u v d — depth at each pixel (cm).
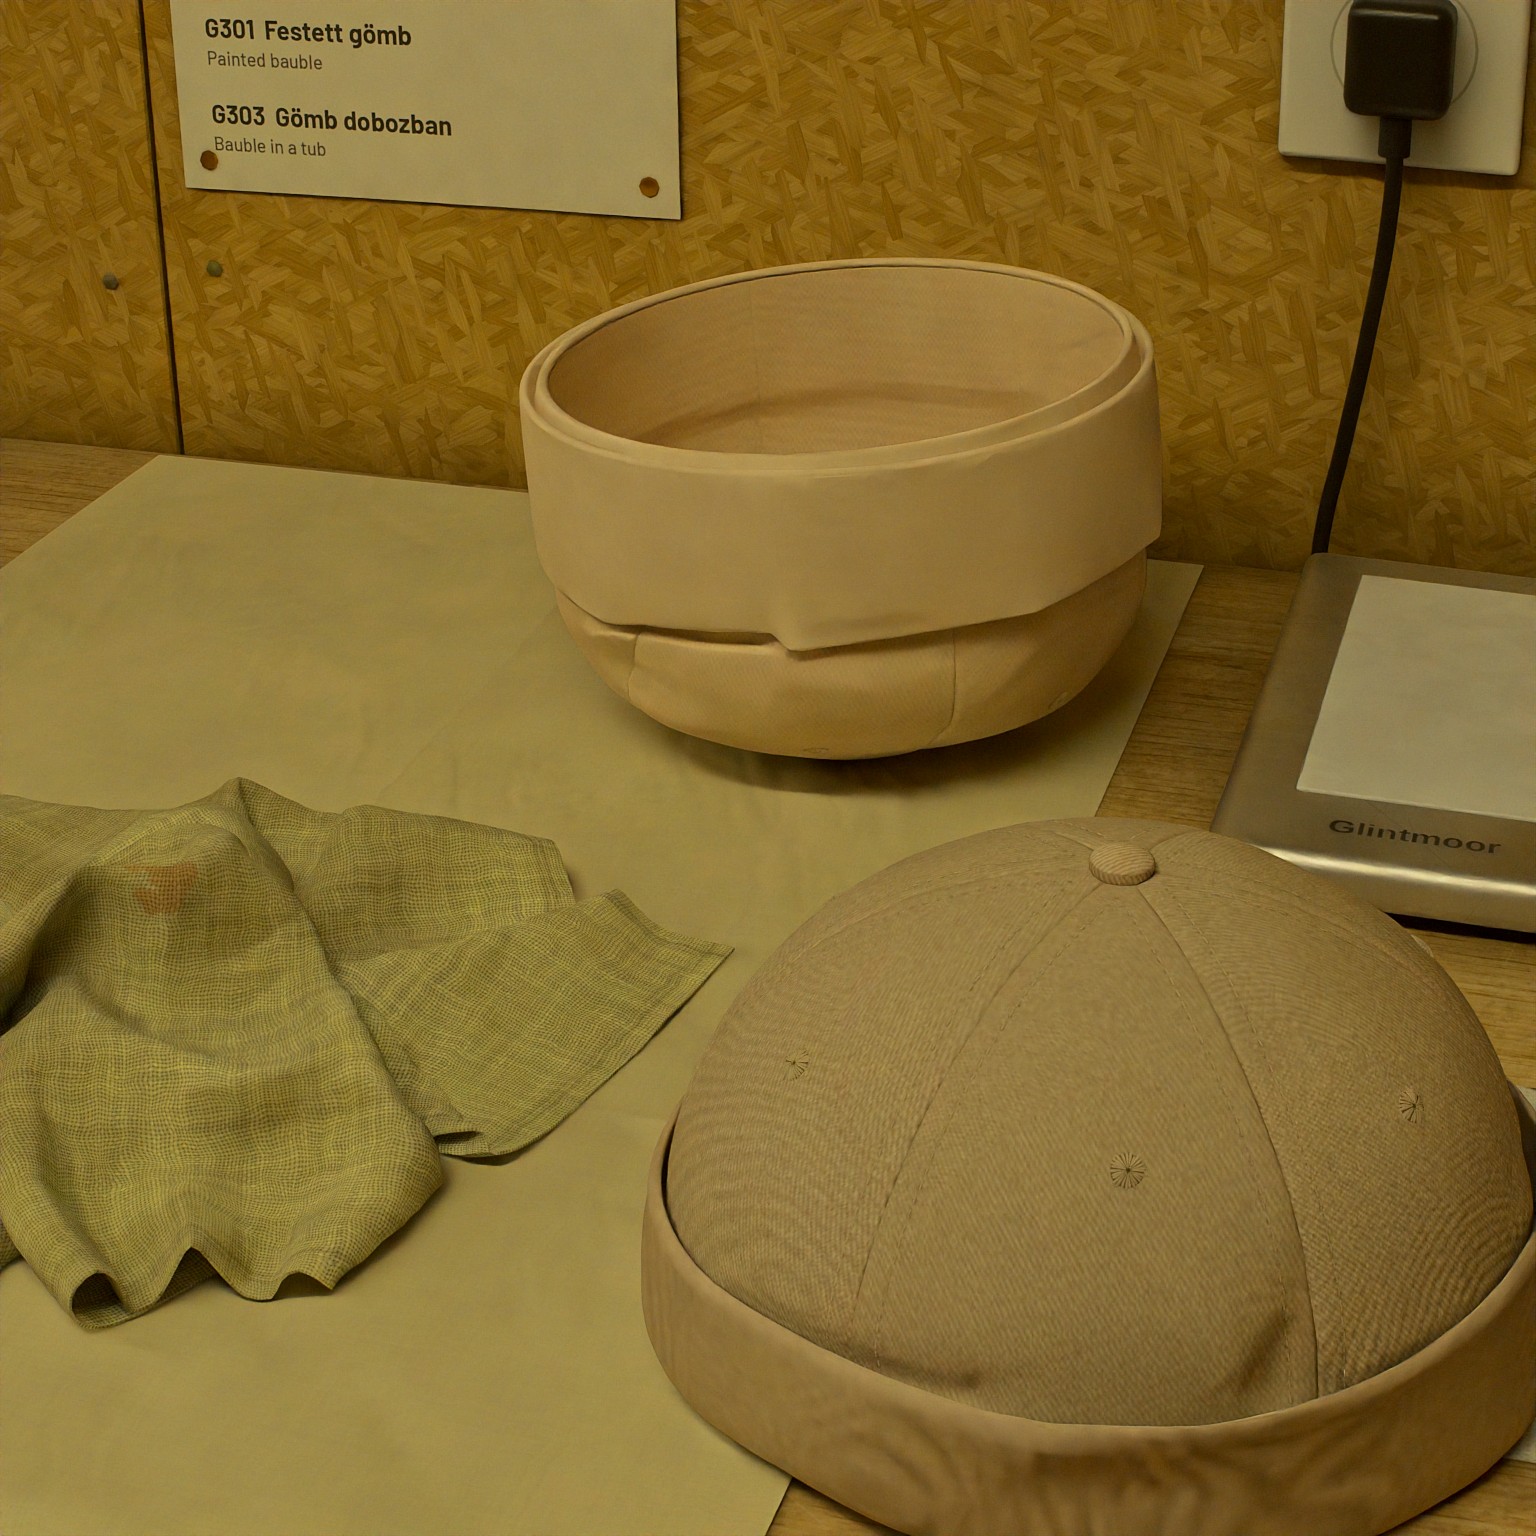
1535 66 94.2
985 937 58.9
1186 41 97.6
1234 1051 56.6
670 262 107.3
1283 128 97.0
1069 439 82.6
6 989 71.6
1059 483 82.8
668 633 85.5
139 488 113.6
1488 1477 60.2
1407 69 92.4
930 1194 56.4
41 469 116.0
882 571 81.8
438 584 104.2
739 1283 59.5
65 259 115.3
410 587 104.0
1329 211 98.7
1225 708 94.5
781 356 98.6
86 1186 68.5
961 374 98.0
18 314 117.2
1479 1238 58.0
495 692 96.1
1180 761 91.0
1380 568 99.2
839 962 60.5
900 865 63.4
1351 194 98.2
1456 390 100.1
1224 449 103.8
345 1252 66.4
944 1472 56.9
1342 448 100.2
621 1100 73.8
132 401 117.3
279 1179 69.6
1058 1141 55.9
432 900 81.7
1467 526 102.2
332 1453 61.5
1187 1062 56.3
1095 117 99.8
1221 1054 56.5
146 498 112.6
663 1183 66.3
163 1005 73.5
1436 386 100.3
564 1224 69.0
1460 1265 57.5
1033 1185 55.7
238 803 85.0
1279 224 99.5
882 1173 57.1
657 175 105.6
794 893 83.5
